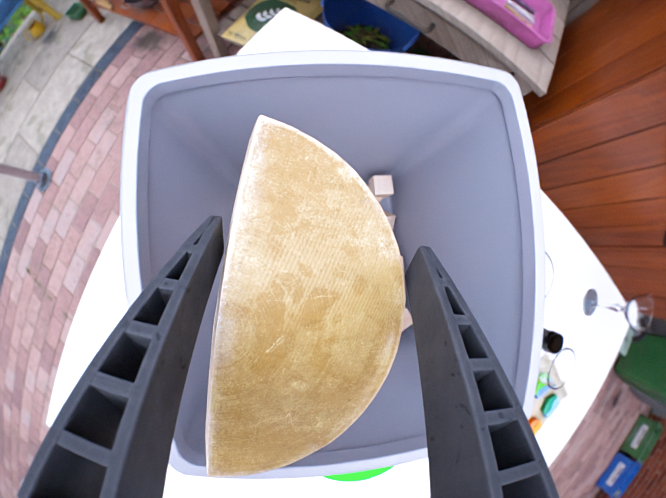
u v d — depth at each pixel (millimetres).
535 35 367
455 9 397
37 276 1127
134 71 1153
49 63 1085
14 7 668
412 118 230
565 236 496
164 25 990
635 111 282
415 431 181
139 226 144
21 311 1110
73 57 1107
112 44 1135
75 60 1109
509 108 165
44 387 1125
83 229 1151
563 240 495
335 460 156
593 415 1439
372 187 379
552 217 492
